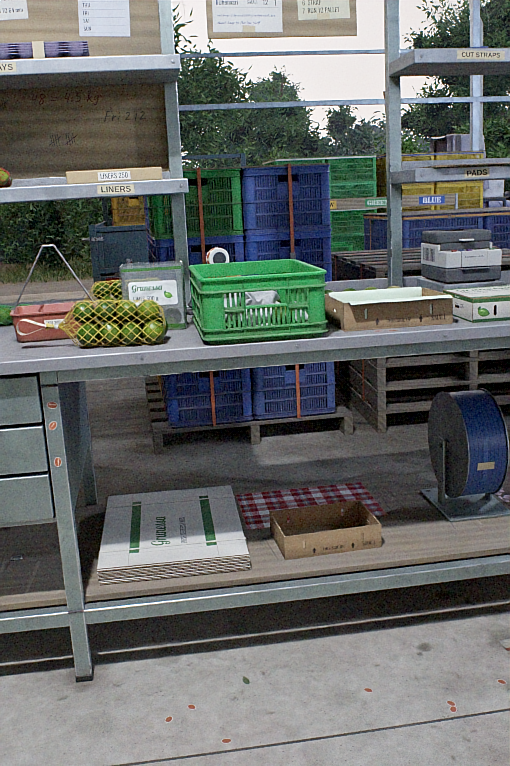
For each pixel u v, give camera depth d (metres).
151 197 3.521
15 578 2.078
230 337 1.775
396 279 2.544
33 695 1.925
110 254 5.679
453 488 2.350
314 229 3.635
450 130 20.628
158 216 3.504
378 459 3.528
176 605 1.965
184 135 19.418
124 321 1.833
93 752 1.711
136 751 1.709
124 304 1.816
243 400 3.764
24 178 2.344
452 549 2.123
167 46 2.281
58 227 15.746
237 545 2.108
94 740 1.750
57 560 2.175
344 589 2.024
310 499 2.524
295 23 2.309
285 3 2.292
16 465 1.803
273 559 2.120
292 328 1.793
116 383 5.292
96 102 2.325
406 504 2.446
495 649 2.023
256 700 1.868
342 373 4.656
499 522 2.277
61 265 16.954
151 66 2.066
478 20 10.077
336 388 4.856
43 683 1.973
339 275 4.537
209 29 2.278
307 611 2.264
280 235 3.616
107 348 1.812
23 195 2.093
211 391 3.718
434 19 25.960
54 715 1.844
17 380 1.759
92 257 5.639
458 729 1.726
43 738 1.763
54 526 2.410
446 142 11.773
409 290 2.066
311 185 3.589
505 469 2.253
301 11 2.303
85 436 2.392
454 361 3.868
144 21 2.293
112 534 2.217
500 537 2.179
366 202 8.450
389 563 2.074
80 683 1.967
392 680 1.918
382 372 3.838
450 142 11.101
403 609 2.246
